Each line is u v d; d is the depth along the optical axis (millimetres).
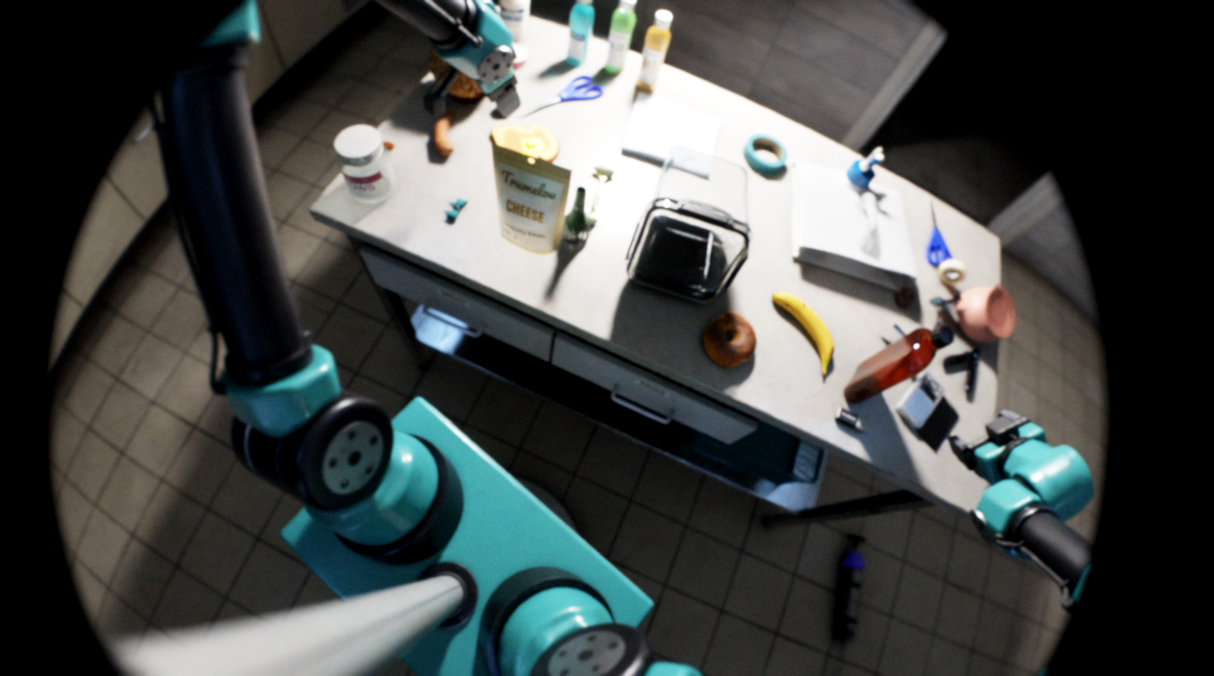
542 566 657
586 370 974
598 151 924
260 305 362
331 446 439
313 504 442
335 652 194
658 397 945
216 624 1273
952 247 977
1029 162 2459
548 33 1024
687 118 970
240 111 294
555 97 946
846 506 1141
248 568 1333
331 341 1572
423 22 433
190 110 267
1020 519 445
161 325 1515
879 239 889
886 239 890
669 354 807
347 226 812
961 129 2398
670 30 1966
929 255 945
